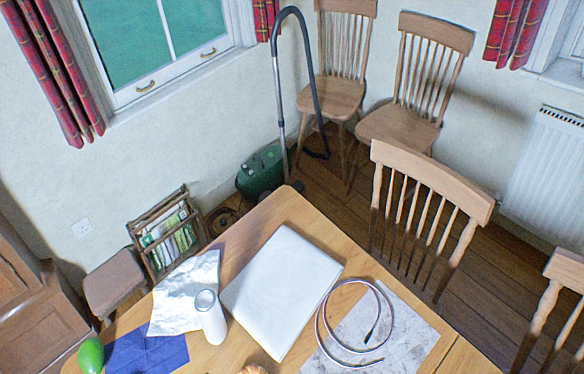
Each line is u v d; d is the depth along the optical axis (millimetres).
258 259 1155
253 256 1187
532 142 1660
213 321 927
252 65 2211
